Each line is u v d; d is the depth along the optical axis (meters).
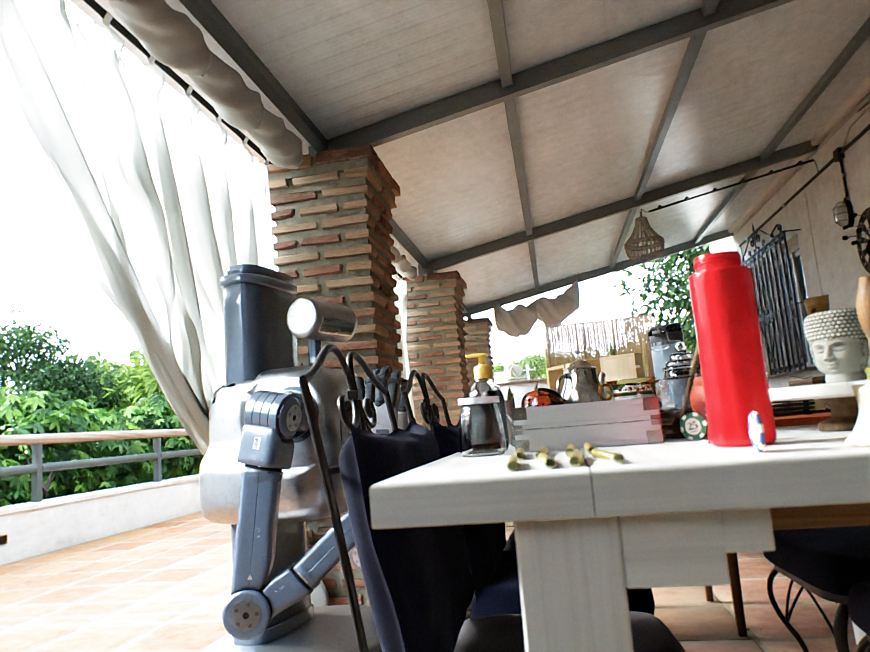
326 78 2.572
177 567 4.476
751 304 0.736
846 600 1.423
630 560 0.611
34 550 5.520
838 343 0.872
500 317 7.653
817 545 1.565
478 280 6.601
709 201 6.007
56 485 7.097
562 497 0.592
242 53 2.220
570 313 7.540
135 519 6.852
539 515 0.594
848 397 0.853
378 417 1.637
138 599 3.620
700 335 0.756
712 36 3.065
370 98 2.797
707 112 3.943
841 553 1.450
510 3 2.424
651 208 5.707
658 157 4.485
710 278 0.743
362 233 2.740
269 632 1.765
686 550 0.604
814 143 4.964
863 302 0.625
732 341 0.727
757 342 0.731
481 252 5.373
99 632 3.024
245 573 1.554
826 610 2.512
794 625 2.377
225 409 1.818
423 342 5.186
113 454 7.562
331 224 2.772
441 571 0.960
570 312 7.534
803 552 1.552
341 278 2.750
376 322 2.751
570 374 2.005
